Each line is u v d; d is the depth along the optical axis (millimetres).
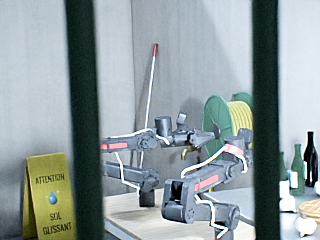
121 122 5893
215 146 4114
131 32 5827
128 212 2970
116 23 5779
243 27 4148
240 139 2529
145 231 2731
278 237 425
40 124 5684
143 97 5716
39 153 5709
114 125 5877
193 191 2316
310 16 3535
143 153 5414
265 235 423
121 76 5845
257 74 411
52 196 5472
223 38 4384
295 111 3723
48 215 5440
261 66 409
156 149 5552
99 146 384
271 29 406
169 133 2992
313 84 3557
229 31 4307
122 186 5963
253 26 409
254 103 415
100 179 386
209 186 2412
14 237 5720
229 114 3925
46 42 5621
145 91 5664
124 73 5850
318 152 3567
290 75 3738
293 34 3683
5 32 5514
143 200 3029
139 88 5781
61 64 5679
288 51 3737
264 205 420
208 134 3049
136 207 3034
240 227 2742
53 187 5485
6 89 5568
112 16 5762
